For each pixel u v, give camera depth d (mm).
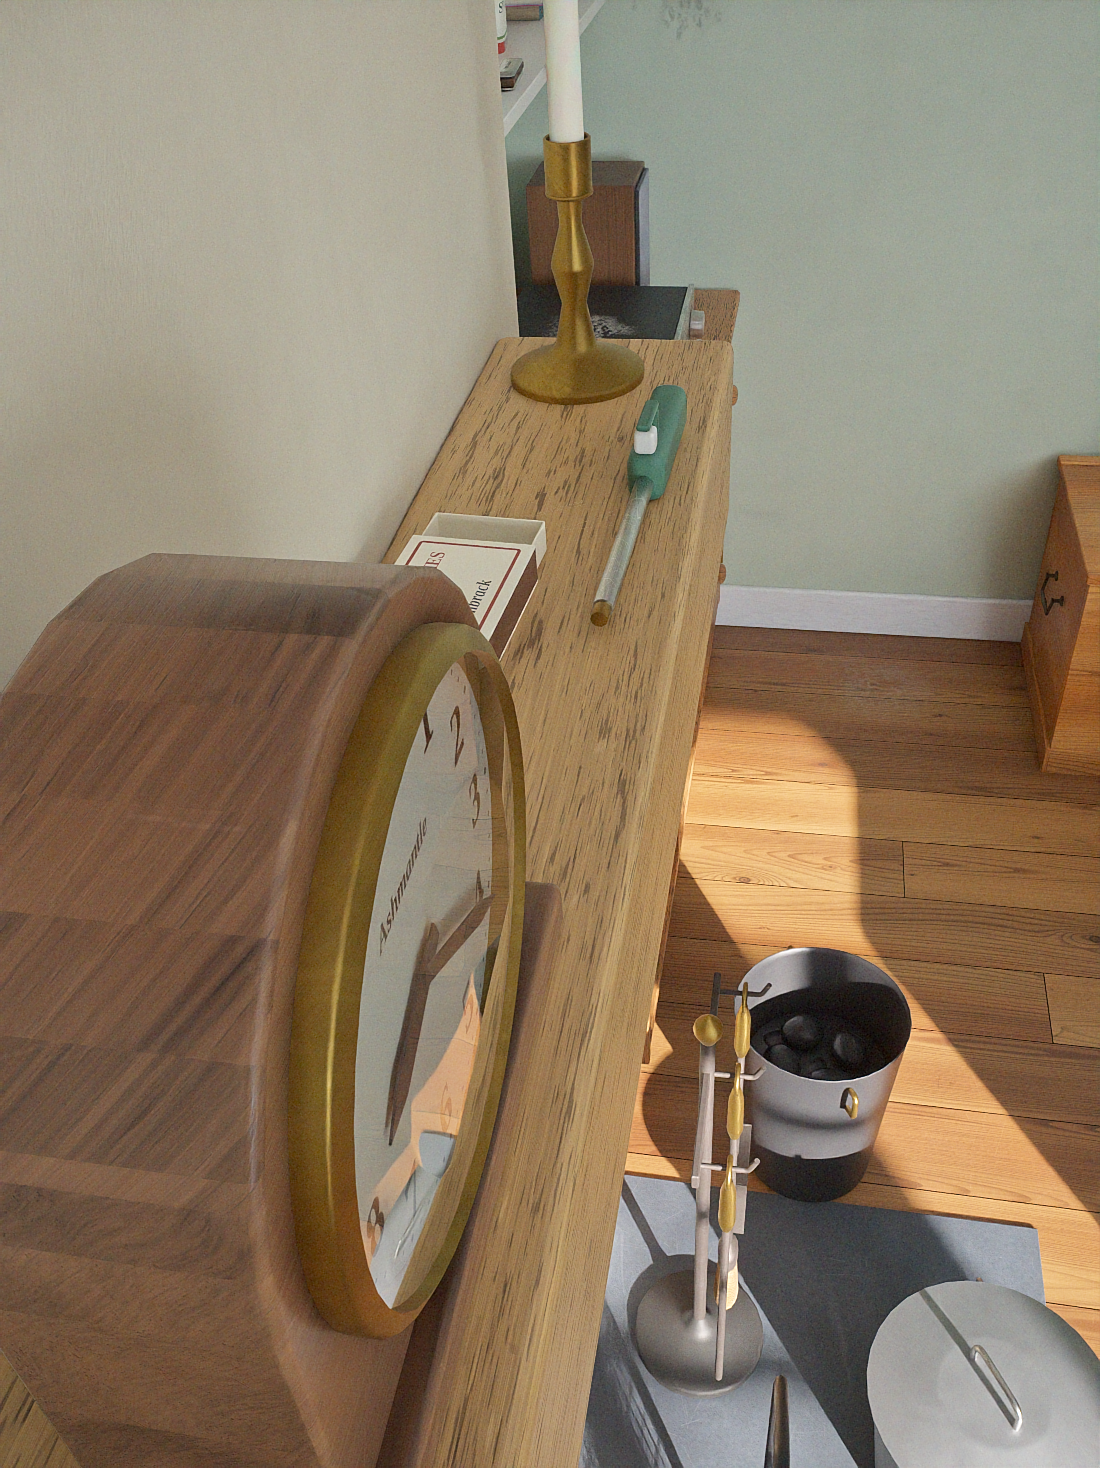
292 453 577
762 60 2249
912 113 2259
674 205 2429
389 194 681
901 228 2382
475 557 656
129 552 442
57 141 384
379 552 707
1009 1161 1894
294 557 588
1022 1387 1415
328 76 586
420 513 739
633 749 567
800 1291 1755
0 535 370
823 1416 1629
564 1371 410
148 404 448
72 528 407
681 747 697
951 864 2362
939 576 2822
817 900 2312
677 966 2212
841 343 2537
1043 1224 1815
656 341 909
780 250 2446
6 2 355
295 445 580
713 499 806
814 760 2605
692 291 2224
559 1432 409
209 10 471
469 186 833
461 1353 366
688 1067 2052
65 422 399
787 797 2525
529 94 1682
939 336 2494
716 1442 1612
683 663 669
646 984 594
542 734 579
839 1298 1744
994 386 2536
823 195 2370
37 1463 350
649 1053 1949
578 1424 457
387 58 662
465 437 810
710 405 826
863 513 2760
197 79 466
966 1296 1508
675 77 2290
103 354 417
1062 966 2166
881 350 2532
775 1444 959
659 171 2395
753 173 2368
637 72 2296
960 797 2498
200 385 485
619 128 2361
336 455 631
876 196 2355
